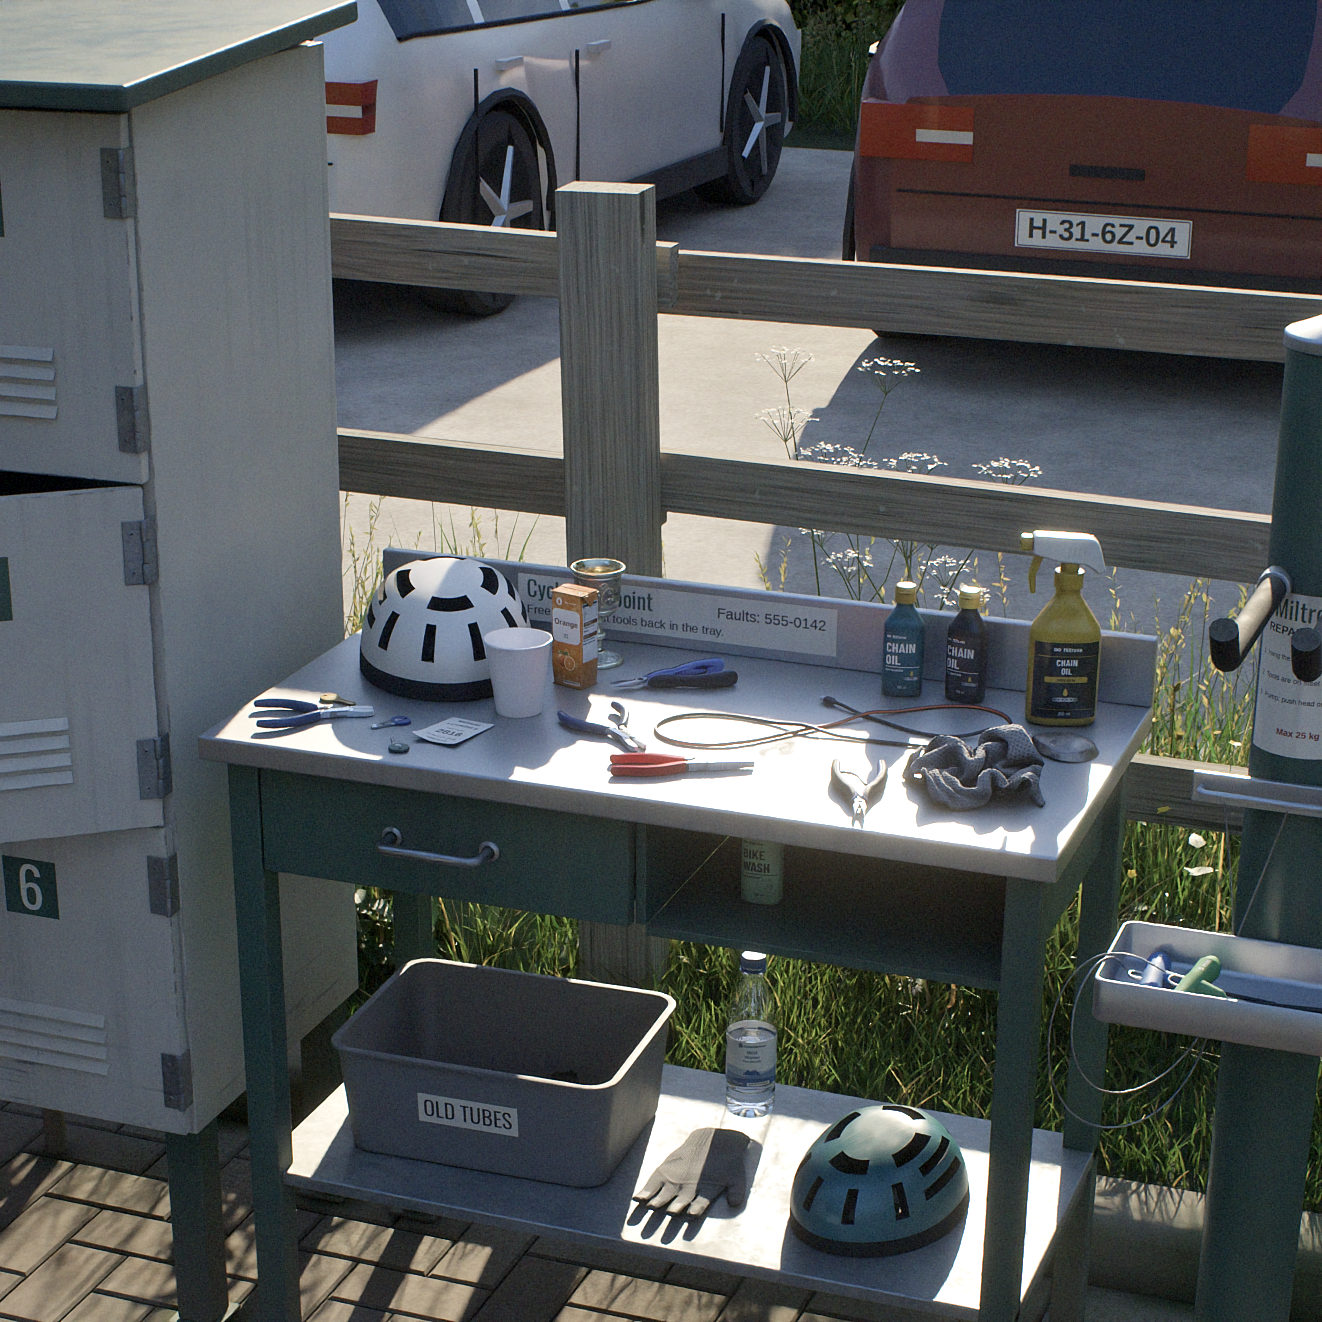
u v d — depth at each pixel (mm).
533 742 3160
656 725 3200
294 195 3351
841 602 3368
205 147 3135
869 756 3122
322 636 3603
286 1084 3397
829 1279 3197
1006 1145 3033
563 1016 3597
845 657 3392
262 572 3421
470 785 3072
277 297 3350
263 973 3308
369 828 3175
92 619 3169
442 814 3132
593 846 3077
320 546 3559
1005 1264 3090
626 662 3420
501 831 3113
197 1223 3558
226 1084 3533
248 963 3311
